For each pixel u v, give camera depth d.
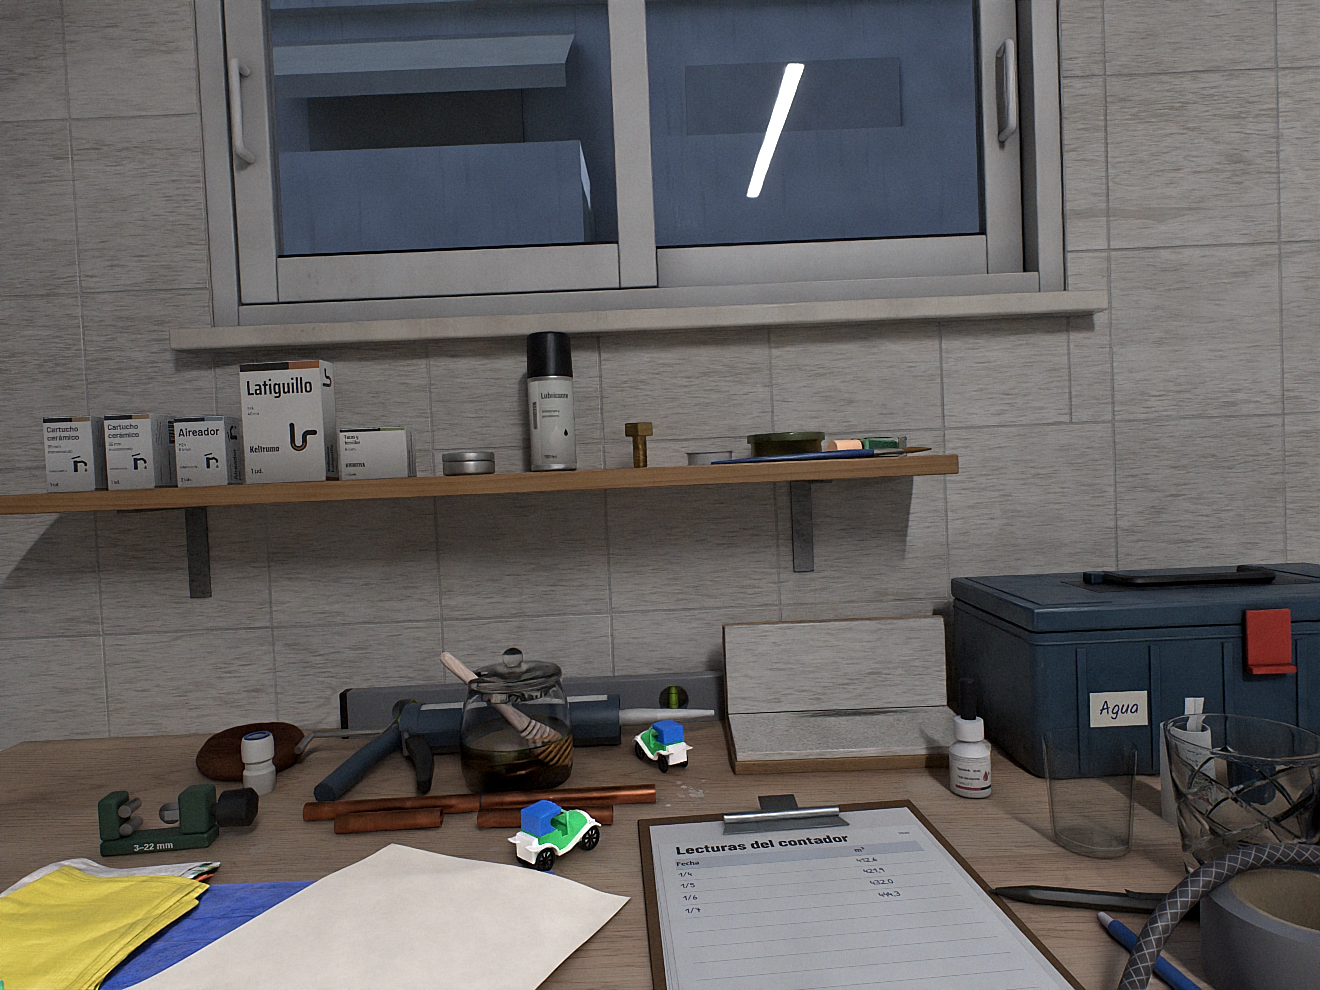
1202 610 0.692
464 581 0.937
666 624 0.939
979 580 0.849
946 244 0.963
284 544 0.935
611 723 0.814
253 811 0.646
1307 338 0.931
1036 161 0.928
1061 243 0.931
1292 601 0.692
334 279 0.932
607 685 0.896
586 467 0.933
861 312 0.894
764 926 0.488
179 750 0.878
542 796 0.681
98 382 0.928
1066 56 0.920
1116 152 0.924
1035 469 0.935
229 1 0.922
